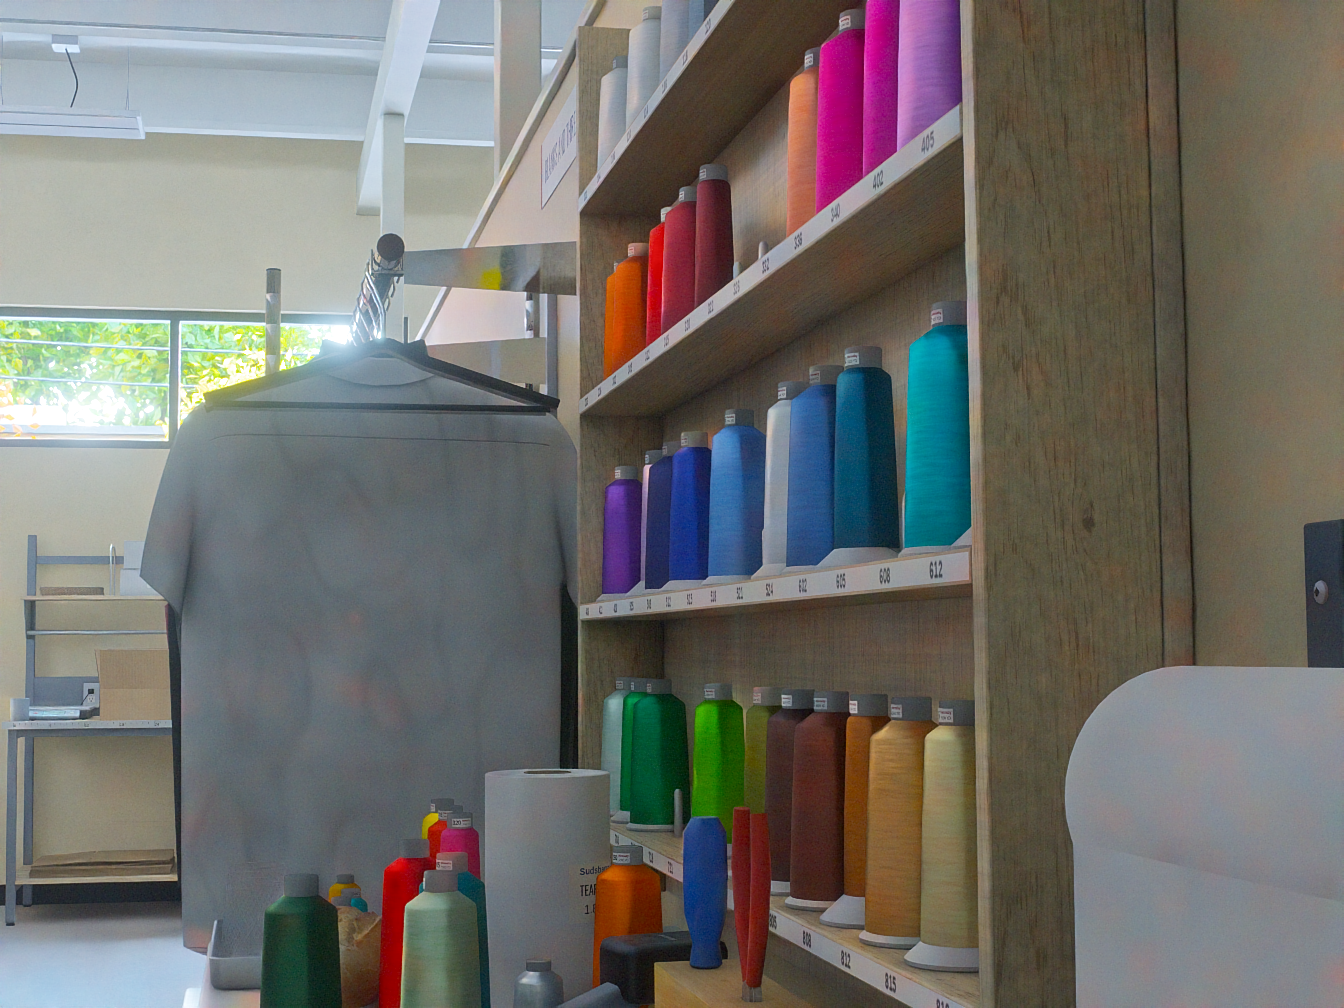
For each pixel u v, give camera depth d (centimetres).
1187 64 98.4
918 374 110.2
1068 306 96.9
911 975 105.2
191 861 234.8
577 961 164.8
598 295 217.3
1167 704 68.9
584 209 215.5
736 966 129.9
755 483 158.9
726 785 165.2
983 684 94.8
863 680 144.7
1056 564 95.7
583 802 166.2
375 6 777.8
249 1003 169.0
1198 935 63.5
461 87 917.1
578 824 165.8
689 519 175.3
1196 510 97.2
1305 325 87.0
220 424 238.2
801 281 137.7
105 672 861.5
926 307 131.7
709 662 194.2
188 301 957.4
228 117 893.2
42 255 944.5
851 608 147.9
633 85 195.8
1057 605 95.5
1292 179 88.2
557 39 792.4
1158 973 66.3
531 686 244.0
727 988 121.5
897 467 137.5
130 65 885.7
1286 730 59.8
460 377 233.5
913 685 133.7
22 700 855.5
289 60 883.2
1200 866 63.3
